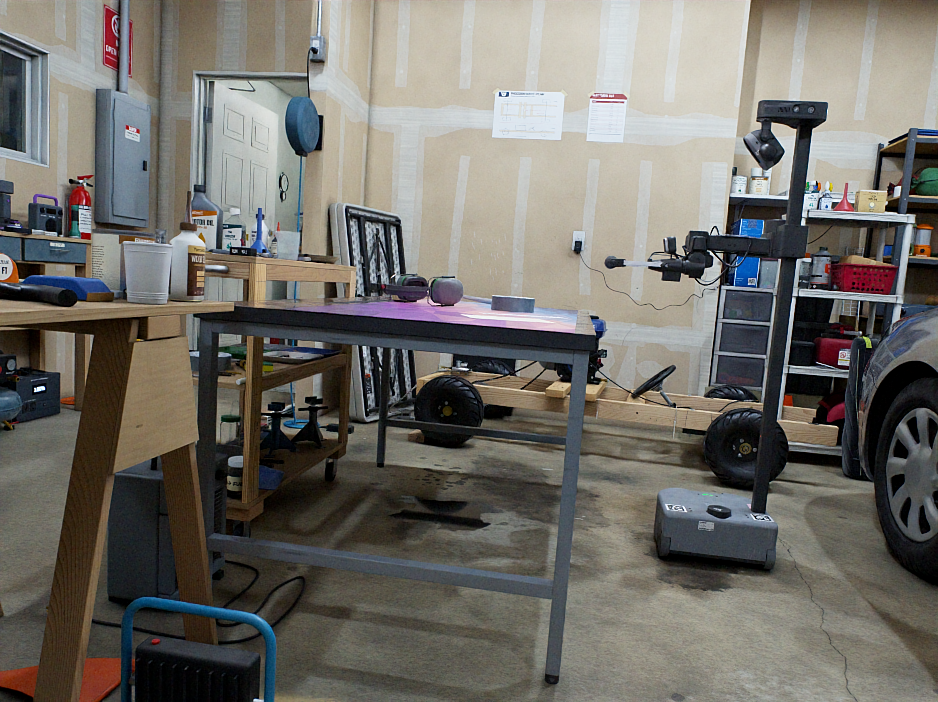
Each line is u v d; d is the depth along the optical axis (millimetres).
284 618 1601
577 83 4024
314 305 1676
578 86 4025
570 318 1945
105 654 1401
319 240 3634
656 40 3928
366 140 4237
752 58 4266
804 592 1950
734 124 3906
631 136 4005
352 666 1425
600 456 3391
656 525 2241
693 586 1940
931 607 1906
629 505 2641
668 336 4086
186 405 1219
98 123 3899
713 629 1695
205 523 1505
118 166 3974
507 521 2367
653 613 1758
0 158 3293
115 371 1057
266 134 5268
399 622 1621
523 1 4027
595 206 4079
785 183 4308
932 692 1476
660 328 4089
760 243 2093
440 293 2098
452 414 3367
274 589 1729
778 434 2903
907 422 2258
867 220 3530
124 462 1060
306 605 1671
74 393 3553
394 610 1678
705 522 2077
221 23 4343
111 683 1294
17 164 3395
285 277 2010
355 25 3871
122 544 1568
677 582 1960
